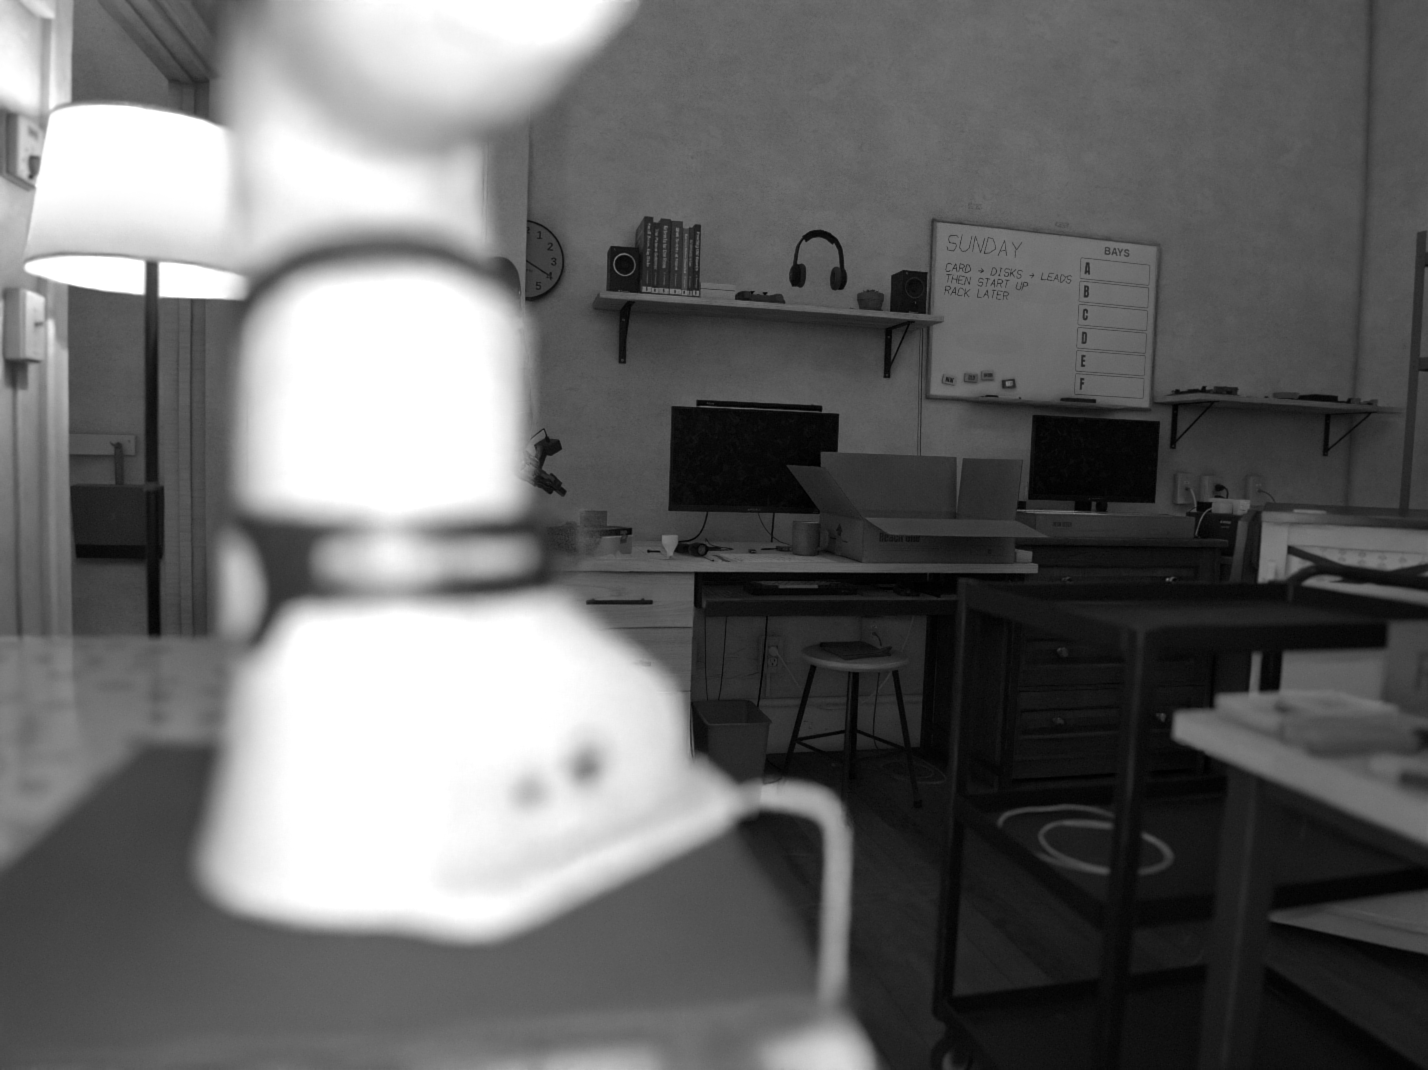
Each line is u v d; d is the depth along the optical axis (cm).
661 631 241.0
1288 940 195.8
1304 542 192.4
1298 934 198.4
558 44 28.8
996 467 272.4
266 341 32.3
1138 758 104.7
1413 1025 163.2
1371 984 177.6
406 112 31.9
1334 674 190.8
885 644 329.7
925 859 236.5
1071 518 288.4
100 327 267.3
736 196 305.3
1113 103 332.6
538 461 261.9
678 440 285.3
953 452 329.5
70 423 267.5
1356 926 189.8
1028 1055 138.7
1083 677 295.4
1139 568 297.6
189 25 233.2
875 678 329.9
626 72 294.4
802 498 295.5
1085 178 332.4
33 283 161.8
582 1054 30.3
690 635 242.8
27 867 33.9
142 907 31.5
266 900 31.7
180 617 266.7
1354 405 336.6
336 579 31.7
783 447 292.7
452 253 34.2
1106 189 334.6
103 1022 24.9
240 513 33.0
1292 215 353.2
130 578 274.6
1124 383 341.2
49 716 65.4
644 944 30.7
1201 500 352.2
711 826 40.9
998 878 226.0
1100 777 304.2
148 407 157.4
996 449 333.0
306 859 31.8
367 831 31.7
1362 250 362.0
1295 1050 139.5
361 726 31.9
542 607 37.1
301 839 31.9
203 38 244.4
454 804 32.9
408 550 32.3
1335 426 365.4
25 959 27.7
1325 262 358.3
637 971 29.0
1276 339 355.9
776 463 292.7
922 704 322.0
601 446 302.4
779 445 292.4
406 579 32.3
